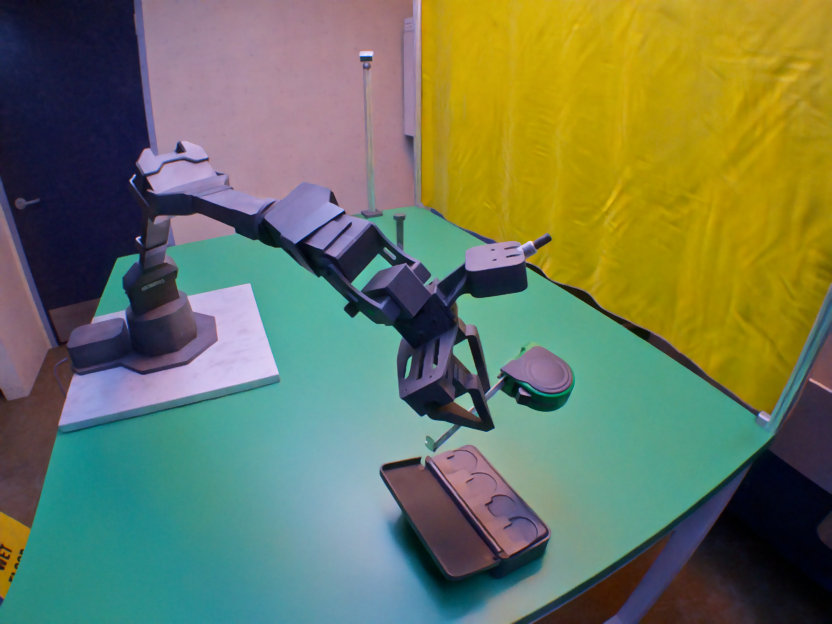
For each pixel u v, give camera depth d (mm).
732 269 637
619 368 749
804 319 527
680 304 769
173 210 475
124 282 691
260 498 521
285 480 548
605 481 534
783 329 559
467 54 1162
